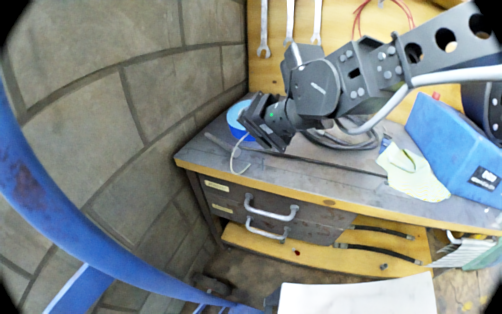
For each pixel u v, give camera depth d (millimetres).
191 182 524
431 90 435
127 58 231
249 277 797
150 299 404
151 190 394
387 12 341
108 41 177
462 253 199
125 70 240
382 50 82
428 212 251
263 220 494
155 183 404
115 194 286
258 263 861
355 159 405
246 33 649
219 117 595
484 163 163
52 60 99
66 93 146
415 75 65
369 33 439
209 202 542
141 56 262
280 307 224
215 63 521
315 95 147
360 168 377
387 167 369
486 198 187
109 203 272
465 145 207
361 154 422
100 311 207
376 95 99
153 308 415
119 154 283
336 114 140
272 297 363
